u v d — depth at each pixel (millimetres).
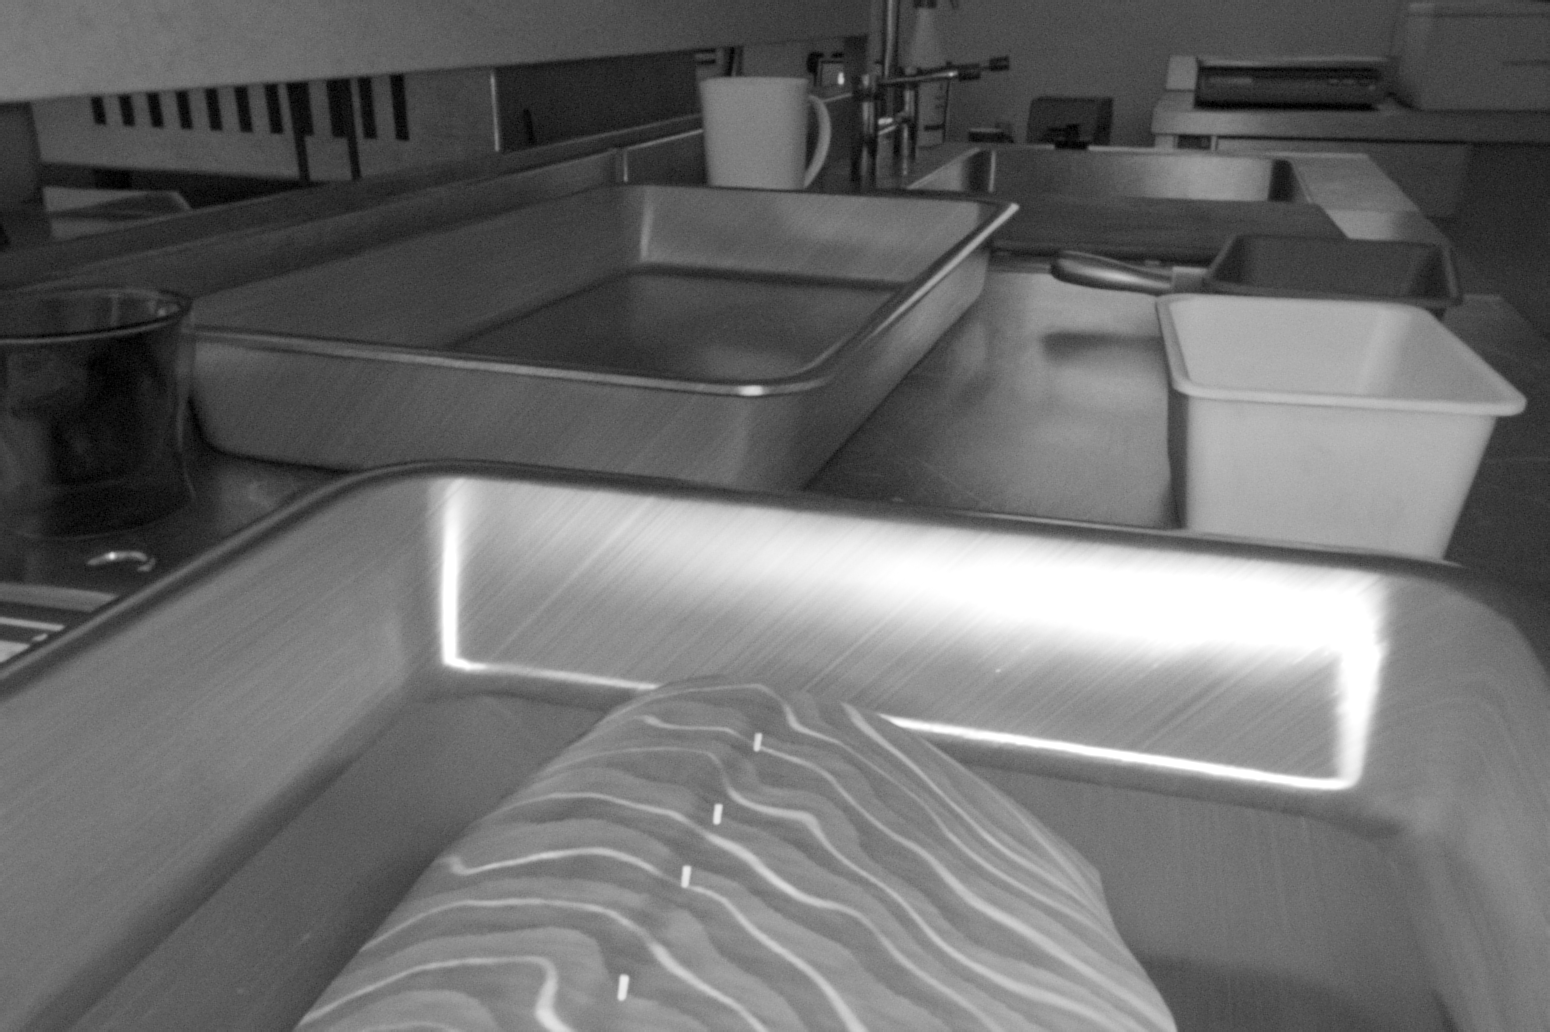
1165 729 351
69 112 1356
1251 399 441
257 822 328
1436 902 303
